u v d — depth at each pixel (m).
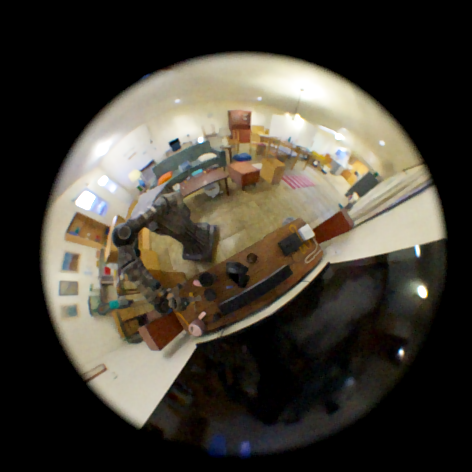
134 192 1.684
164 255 1.162
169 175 0.961
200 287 0.602
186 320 0.535
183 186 0.927
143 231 1.224
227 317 0.560
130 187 1.312
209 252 1.049
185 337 0.570
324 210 1.435
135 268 0.146
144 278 0.172
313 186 1.626
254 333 0.271
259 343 0.205
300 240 0.652
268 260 0.651
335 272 0.279
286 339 0.169
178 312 0.532
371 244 0.207
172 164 0.942
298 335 0.158
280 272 0.575
